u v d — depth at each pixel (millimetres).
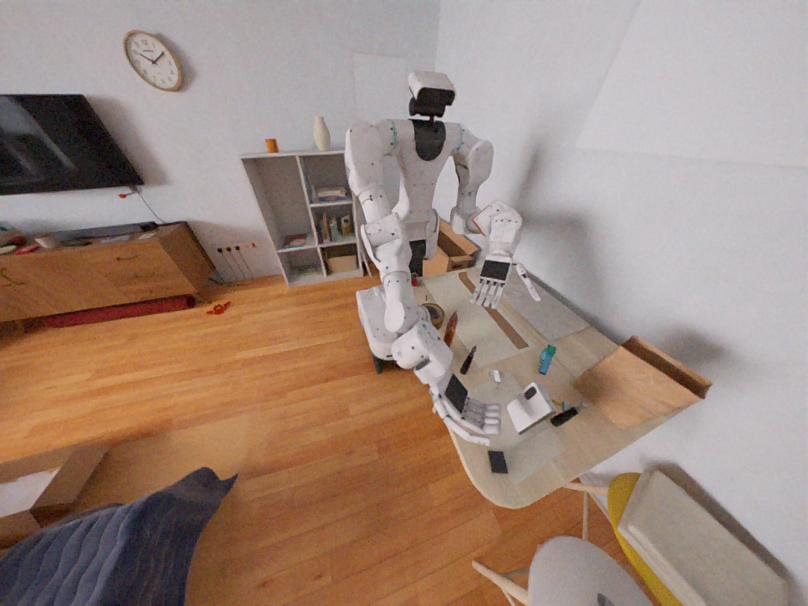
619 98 579
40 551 484
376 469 931
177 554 602
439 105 570
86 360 1324
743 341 441
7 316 1328
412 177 673
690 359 529
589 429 459
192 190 1547
